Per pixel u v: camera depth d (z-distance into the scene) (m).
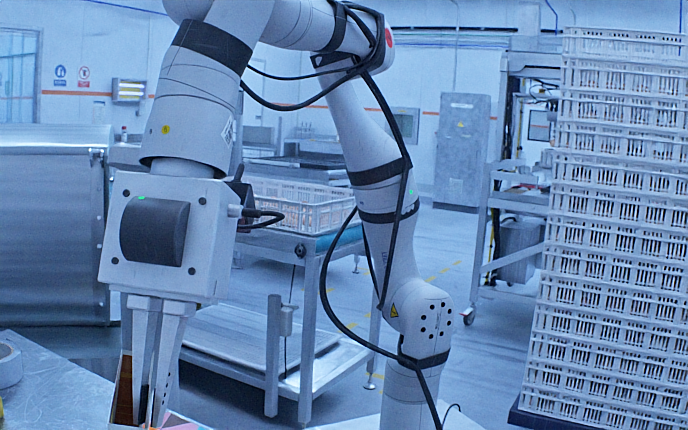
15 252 1.731
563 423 2.118
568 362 2.120
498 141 3.863
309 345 2.246
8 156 1.682
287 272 4.935
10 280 1.738
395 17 9.475
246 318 3.053
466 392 2.856
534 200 3.552
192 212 0.433
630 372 1.998
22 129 1.752
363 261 5.479
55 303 1.825
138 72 7.278
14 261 1.734
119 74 7.009
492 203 3.693
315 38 0.621
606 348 2.208
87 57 6.530
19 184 1.706
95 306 1.876
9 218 1.710
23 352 0.959
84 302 1.857
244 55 0.475
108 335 2.317
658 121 1.919
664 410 1.941
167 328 0.440
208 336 2.832
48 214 1.752
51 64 6.105
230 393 2.708
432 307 0.866
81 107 6.586
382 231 0.845
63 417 0.764
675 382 1.955
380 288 0.921
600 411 2.213
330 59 0.754
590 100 1.962
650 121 1.868
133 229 0.411
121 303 1.835
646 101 1.961
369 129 0.811
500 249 3.949
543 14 8.259
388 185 0.810
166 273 0.426
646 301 1.946
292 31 0.578
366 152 0.802
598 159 1.980
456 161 8.848
